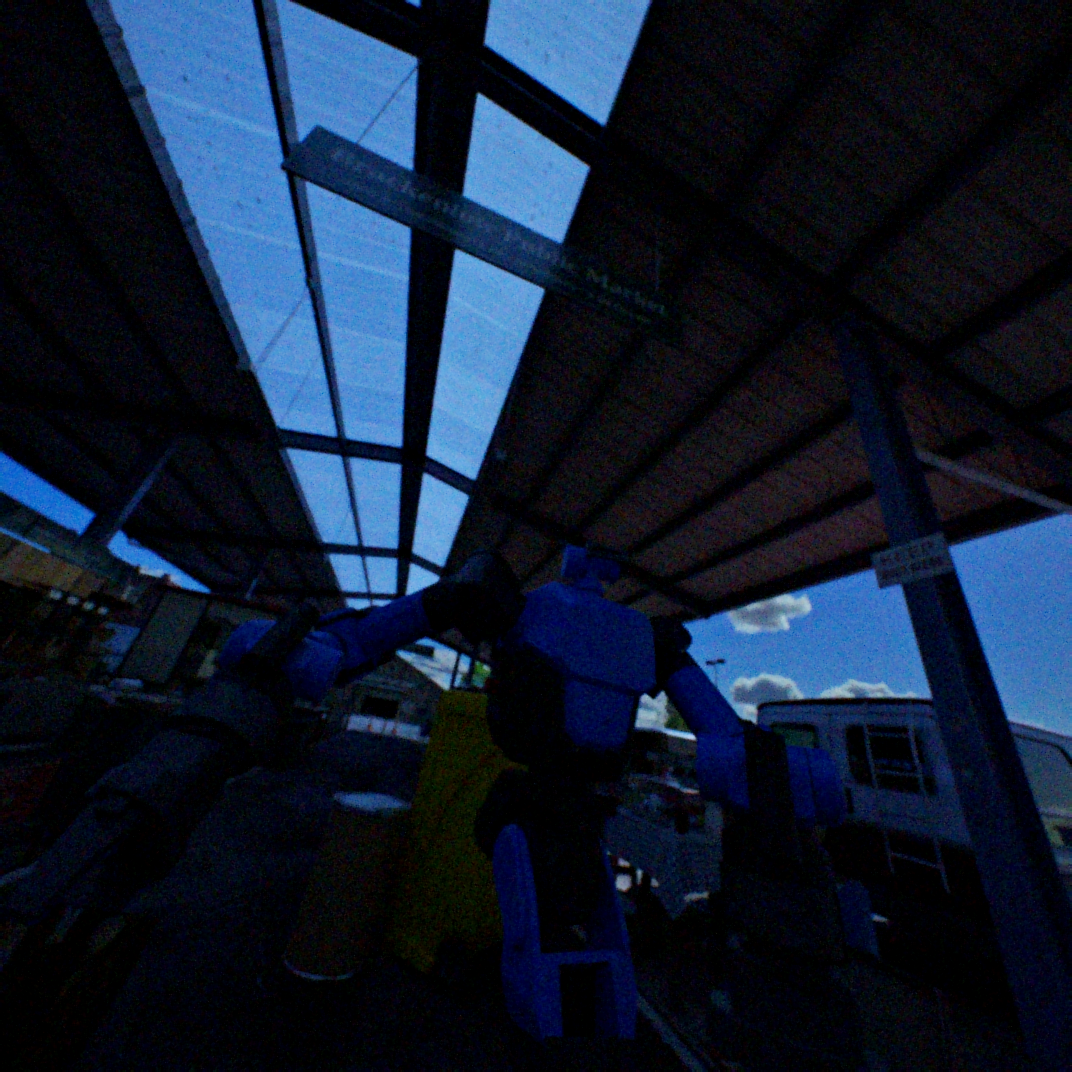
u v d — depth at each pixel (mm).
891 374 3615
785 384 4054
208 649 8241
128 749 2701
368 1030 1493
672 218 3040
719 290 3580
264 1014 1479
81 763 2377
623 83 2643
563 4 2587
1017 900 1575
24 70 2947
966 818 1769
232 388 5906
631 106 2860
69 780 2336
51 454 7182
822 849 335
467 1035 1557
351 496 8569
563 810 570
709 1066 1638
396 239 4094
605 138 2895
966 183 2607
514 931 503
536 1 2613
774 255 3228
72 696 2233
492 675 817
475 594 623
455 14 2778
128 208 3765
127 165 3490
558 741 582
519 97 2793
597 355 4556
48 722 2124
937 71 2298
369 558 12629
